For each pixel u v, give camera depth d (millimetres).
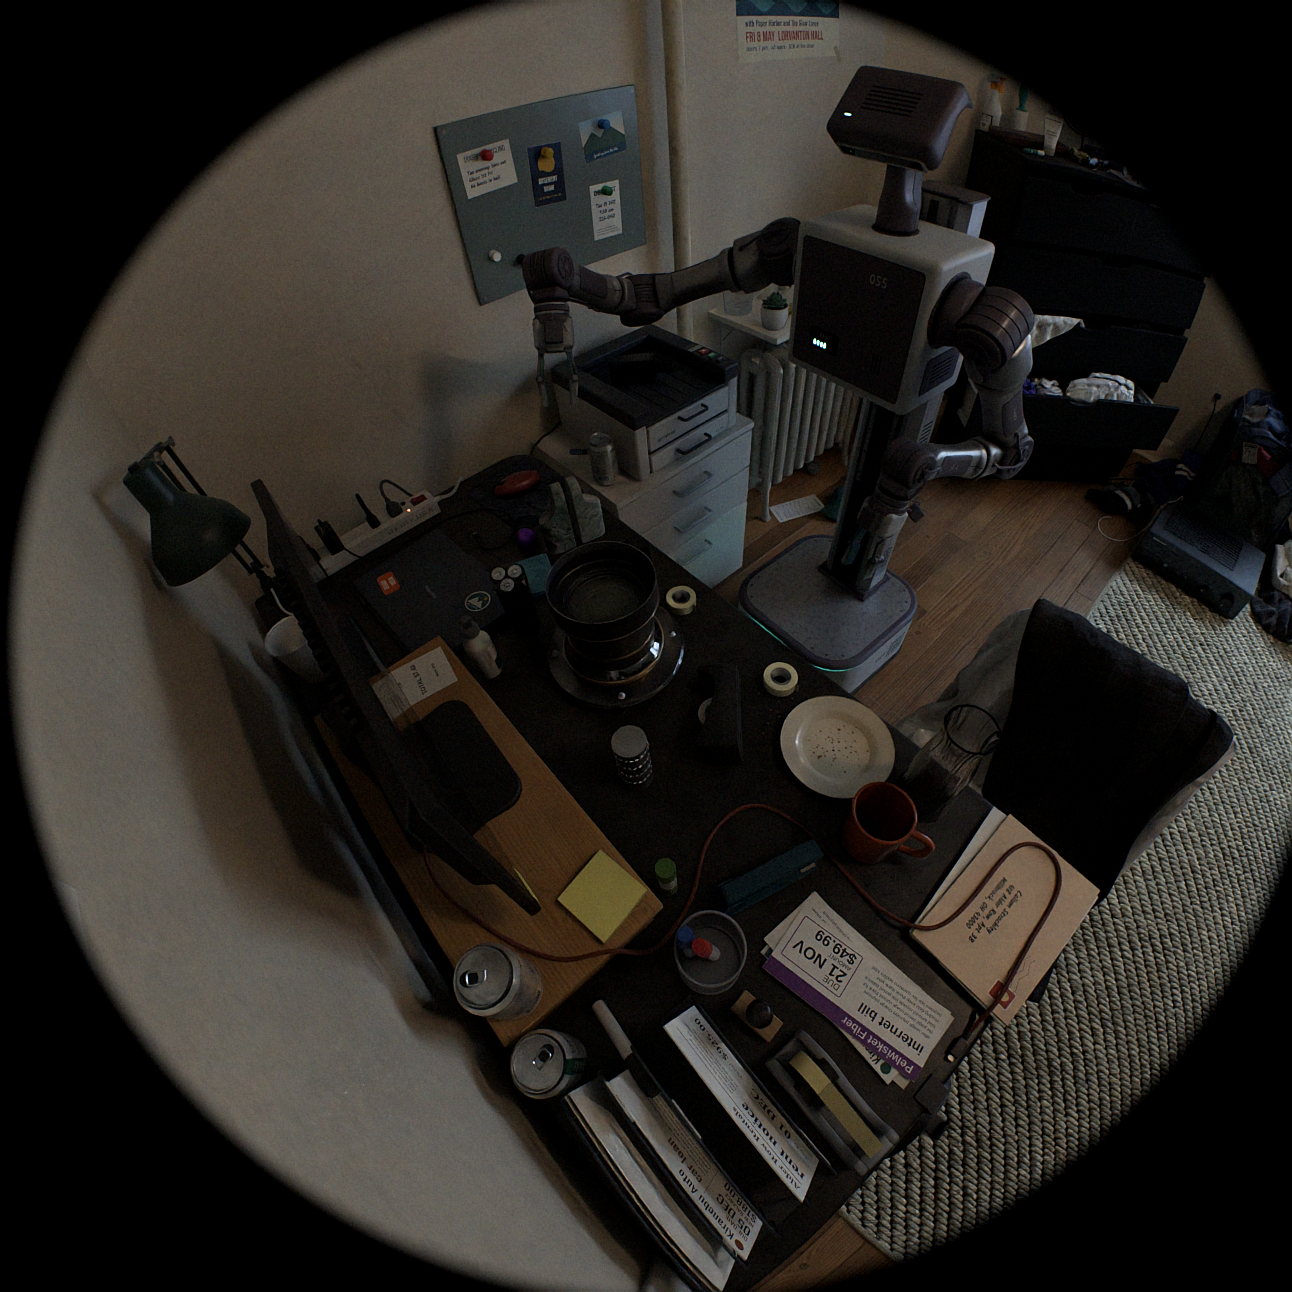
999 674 1005
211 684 628
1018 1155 1036
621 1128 538
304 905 482
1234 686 1690
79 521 492
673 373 1493
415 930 749
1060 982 1249
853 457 1403
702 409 1445
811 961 684
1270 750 1534
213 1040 250
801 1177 510
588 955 623
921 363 927
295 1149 240
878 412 1266
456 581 1095
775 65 1372
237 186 833
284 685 1007
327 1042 356
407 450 1395
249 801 521
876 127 726
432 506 1233
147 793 353
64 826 241
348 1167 267
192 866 351
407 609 1059
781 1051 617
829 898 736
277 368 1082
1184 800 794
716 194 1537
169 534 599
